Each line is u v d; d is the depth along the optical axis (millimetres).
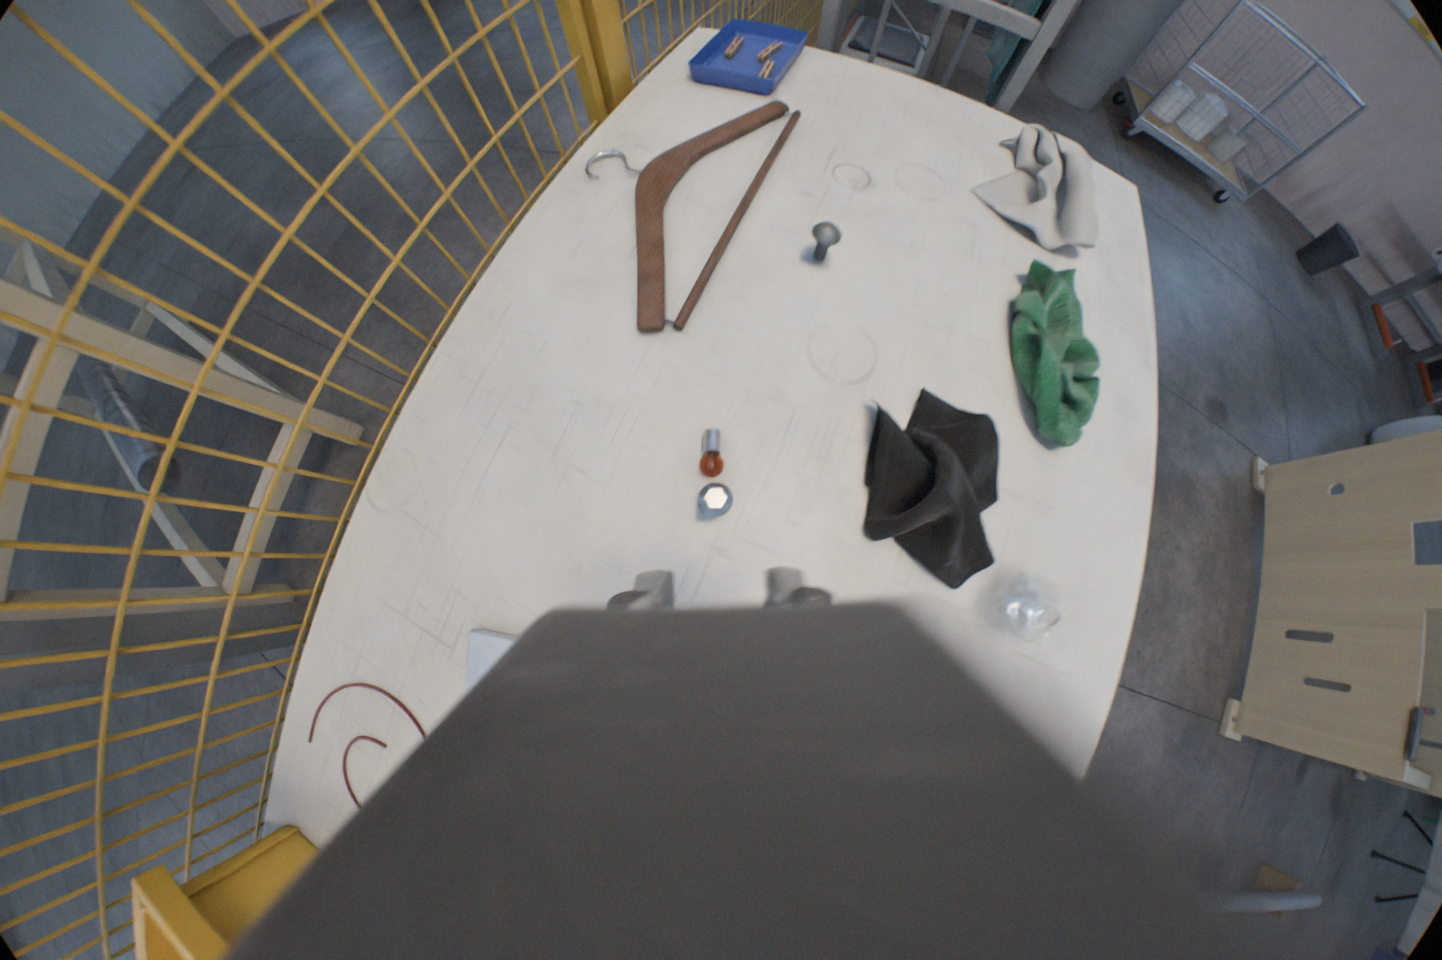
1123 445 329
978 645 298
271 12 2587
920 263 377
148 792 879
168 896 119
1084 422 309
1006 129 431
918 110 436
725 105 440
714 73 428
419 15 2020
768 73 438
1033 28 364
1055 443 332
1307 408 1107
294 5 2541
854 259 378
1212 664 922
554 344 367
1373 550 540
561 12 326
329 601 321
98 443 1301
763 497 331
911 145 418
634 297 375
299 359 1287
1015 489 325
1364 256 1158
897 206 394
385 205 1446
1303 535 807
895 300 367
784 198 398
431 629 314
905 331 360
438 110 275
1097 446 330
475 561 326
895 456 309
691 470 337
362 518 338
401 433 355
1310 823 678
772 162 401
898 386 348
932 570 301
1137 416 335
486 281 388
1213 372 1158
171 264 1569
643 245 373
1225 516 1031
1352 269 1295
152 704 980
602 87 447
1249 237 1344
